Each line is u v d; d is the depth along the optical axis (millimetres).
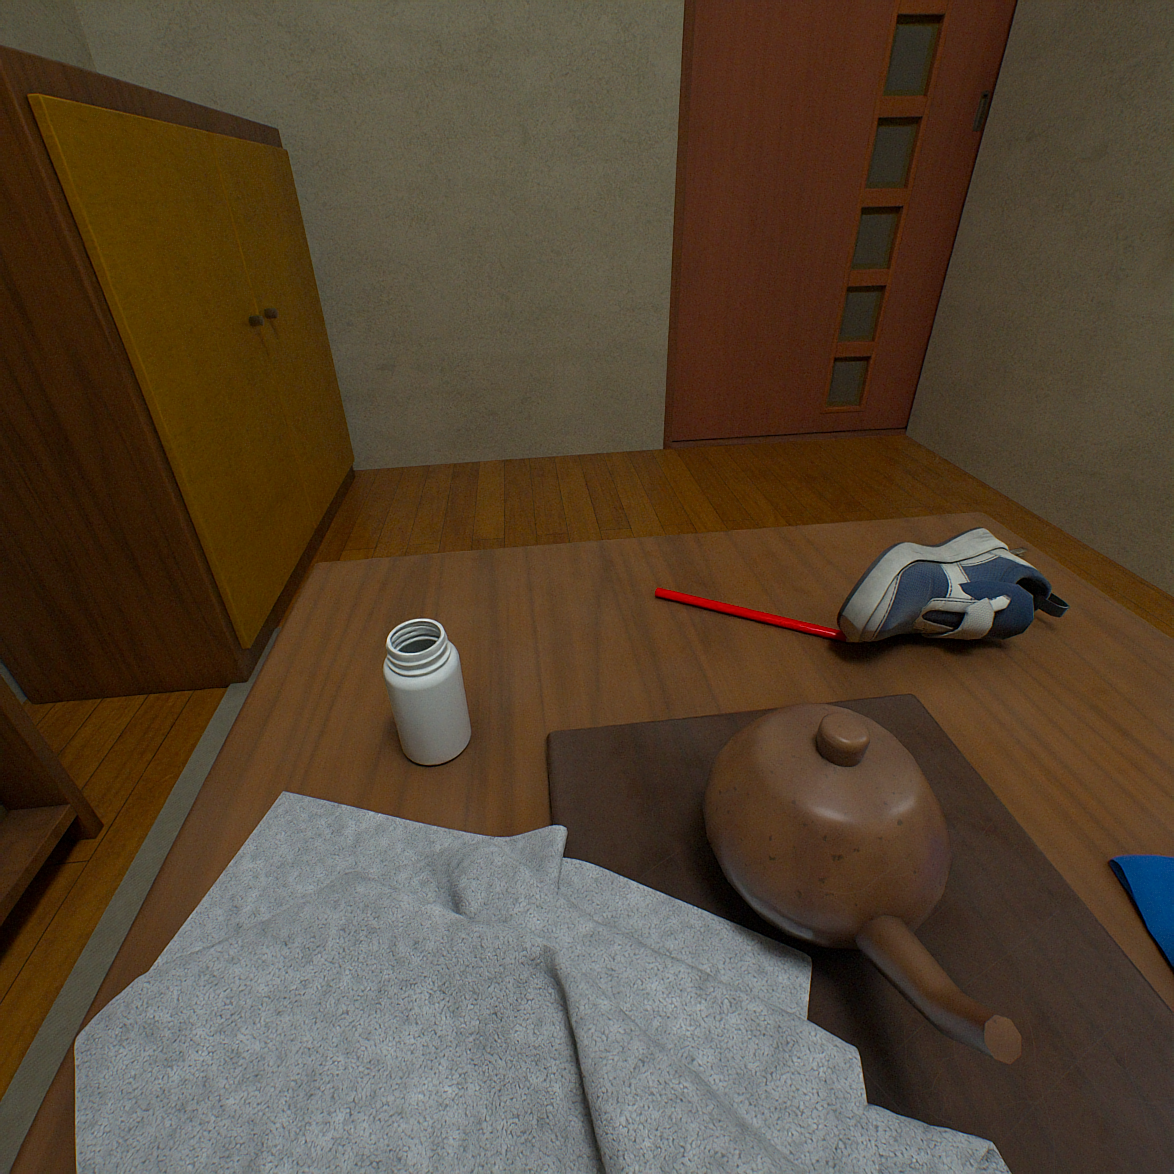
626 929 278
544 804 358
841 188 1566
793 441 1869
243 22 1244
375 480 1704
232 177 1025
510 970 246
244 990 257
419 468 1768
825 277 1677
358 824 347
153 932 299
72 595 874
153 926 302
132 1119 223
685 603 528
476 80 1336
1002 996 251
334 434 1505
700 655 469
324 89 1315
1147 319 1138
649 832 323
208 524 875
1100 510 1263
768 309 1707
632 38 1327
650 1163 180
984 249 1519
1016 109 1392
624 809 335
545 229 1504
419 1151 213
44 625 894
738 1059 224
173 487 817
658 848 315
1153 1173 203
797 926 243
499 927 260
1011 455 1487
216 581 910
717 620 506
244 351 1030
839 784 247
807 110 1469
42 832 686
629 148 1433
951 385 1677
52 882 708
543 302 1592
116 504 811
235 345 998
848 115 1483
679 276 1589
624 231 1525
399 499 1591
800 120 1479
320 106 1329
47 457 769
